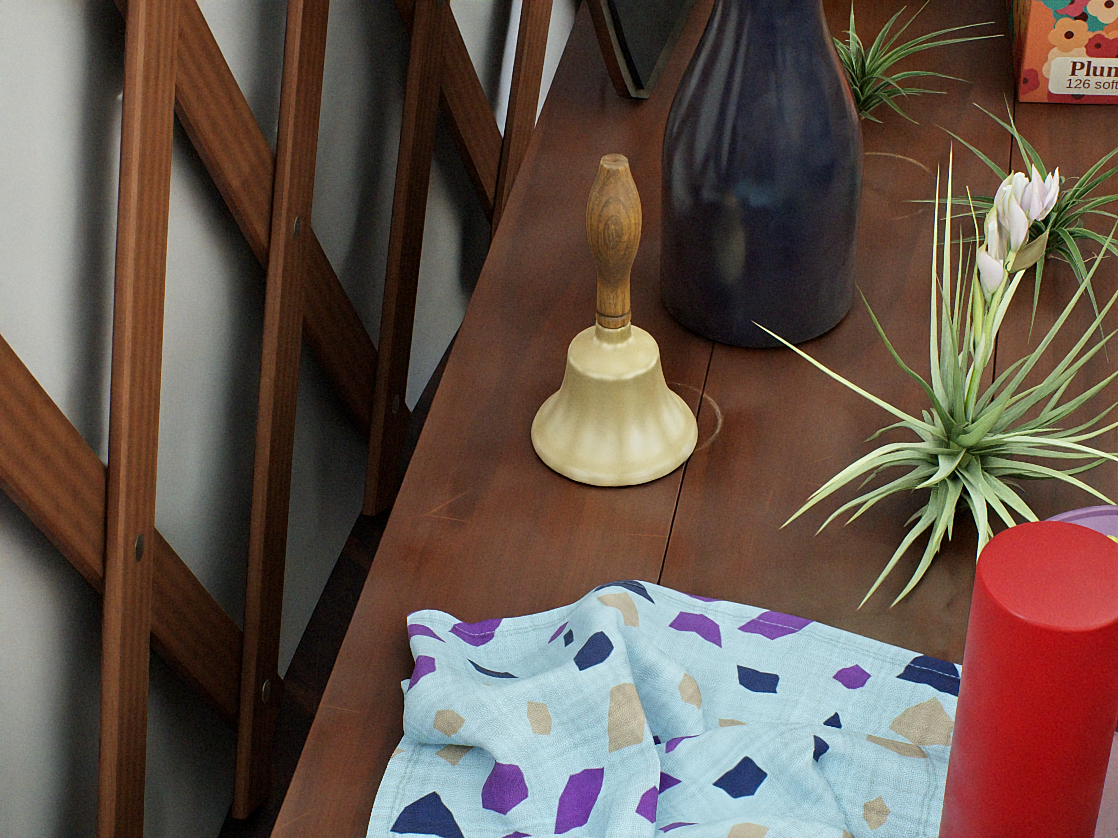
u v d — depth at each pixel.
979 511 1.059
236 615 1.566
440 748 1.000
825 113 1.153
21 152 1.129
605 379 1.120
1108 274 1.268
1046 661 0.768
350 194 1.693
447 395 1.196
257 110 1.485
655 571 1.091
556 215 1.322
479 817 0.973
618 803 0.946
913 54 1.454
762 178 1.155
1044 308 1.245
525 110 1.958
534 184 1.347
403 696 1.031
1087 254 1.283
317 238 1.633
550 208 1.328
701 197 1.173
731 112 1.147
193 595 1.387
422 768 0.993
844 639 1.050
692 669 1.035
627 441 1.134
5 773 1.178
